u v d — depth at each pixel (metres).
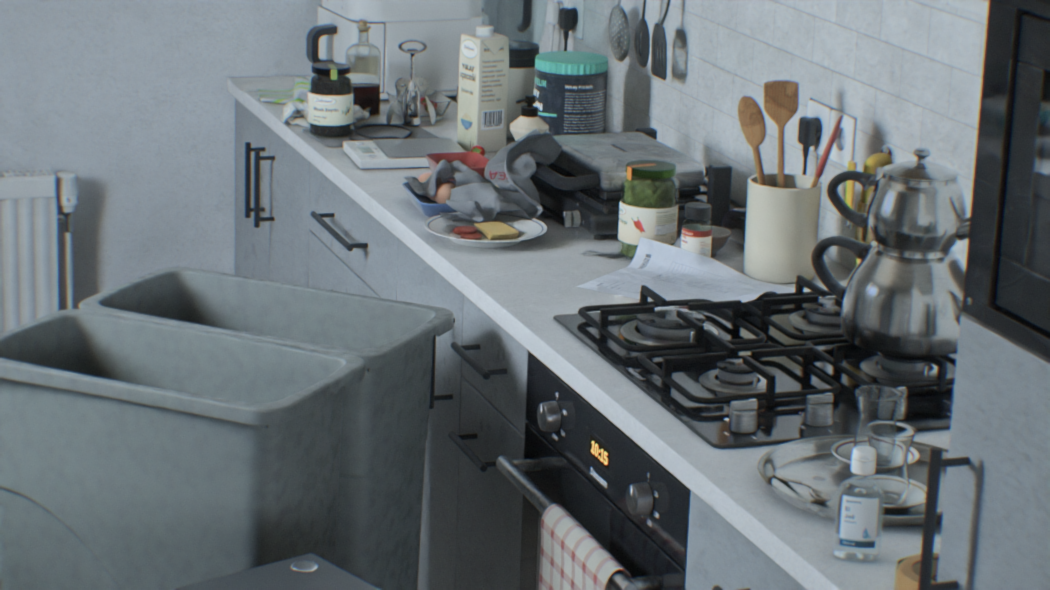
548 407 3.367
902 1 3.595
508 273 3.713
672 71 4.441
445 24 4.973
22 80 5.052
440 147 4.470
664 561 3.037
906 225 3.165
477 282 3.657
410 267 4.025
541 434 3.468
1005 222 2.216
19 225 5.032
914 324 3.174
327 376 3.354
